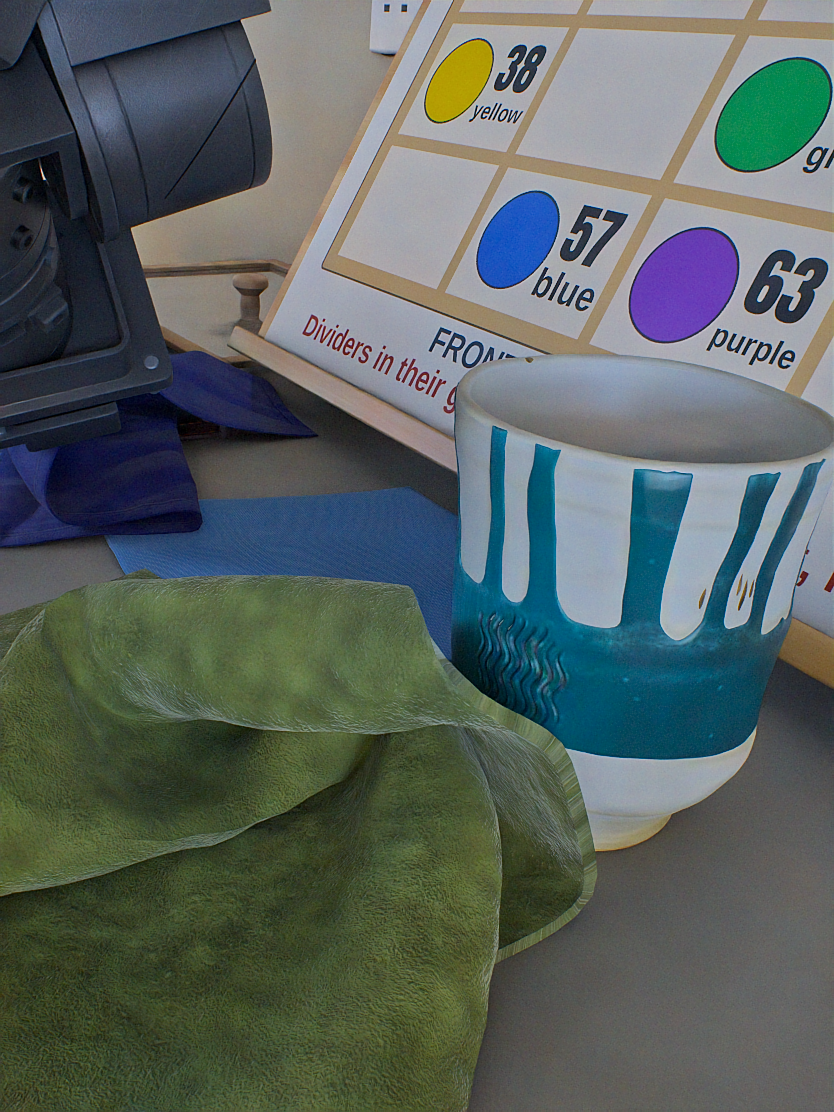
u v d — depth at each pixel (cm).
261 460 45.6
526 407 25.2
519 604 21.1
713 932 22.2
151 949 19.8
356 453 47.4
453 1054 17.5
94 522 37.3
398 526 40.2
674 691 20.8
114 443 41.8
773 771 27.7
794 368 33.2
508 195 45.1
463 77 49.7
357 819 21.8
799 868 24.2
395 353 47.5
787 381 33.2
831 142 34.4
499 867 20.6
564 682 21.1
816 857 24.6
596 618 20.3
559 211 42.6
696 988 20.7
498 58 48.2
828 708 30.8
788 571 21.0
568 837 21.4
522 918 21.6
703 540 19.3
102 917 20.6
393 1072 16.7
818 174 34.4
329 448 47.7
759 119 36.7
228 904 20.4
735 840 25.0
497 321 43.4
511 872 22.8
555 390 25.5
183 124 25.4
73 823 20.0
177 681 21.7
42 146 23.7
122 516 37.5
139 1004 18.7
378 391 47.7
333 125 83.3
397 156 51.7
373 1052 16.9
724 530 19.2
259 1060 17.2
